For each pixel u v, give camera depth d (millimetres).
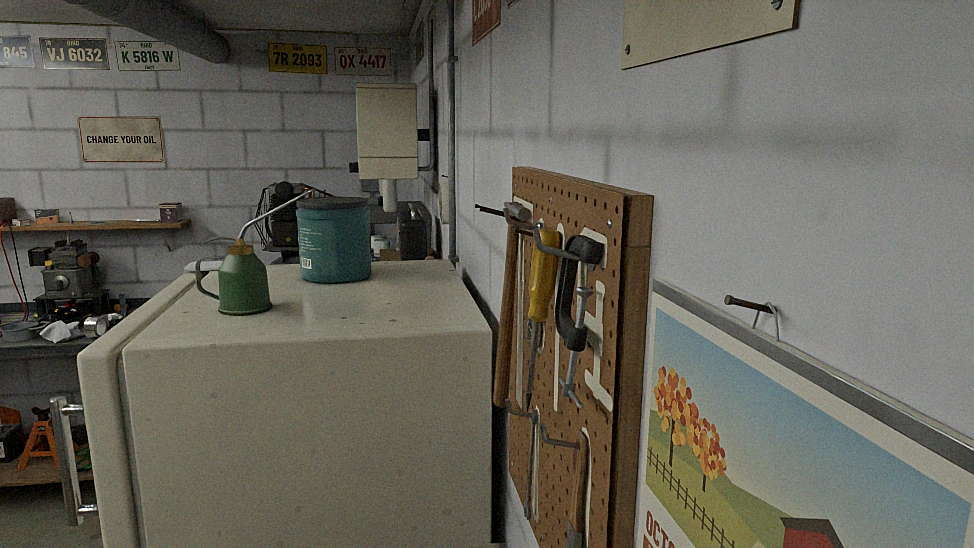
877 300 276
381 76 3518
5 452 3227
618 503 546
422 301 1213
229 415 994
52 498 3268
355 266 1362
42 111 3259
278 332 1022
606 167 592
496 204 1137
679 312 443
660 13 464
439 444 1069
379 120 2033
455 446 1075
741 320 380
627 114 539
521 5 900
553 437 714
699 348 417
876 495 271
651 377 493
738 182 378
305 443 1026
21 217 3346
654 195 492
